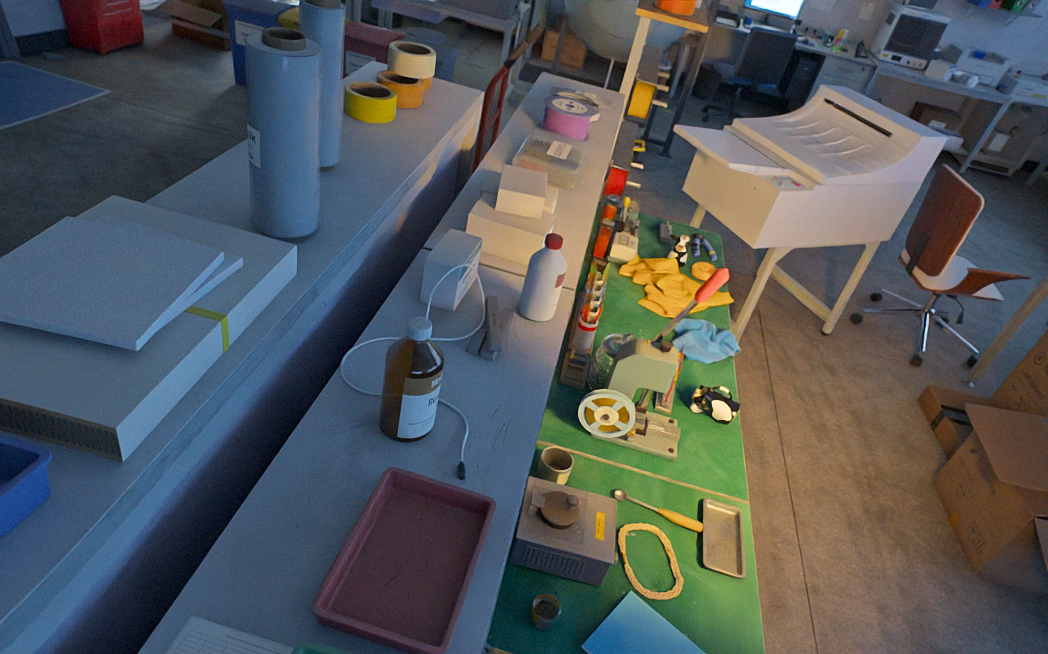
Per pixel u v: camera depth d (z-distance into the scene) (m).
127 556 0.702
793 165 3.088
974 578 2.522
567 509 1.233
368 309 1.318
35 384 0.630
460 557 0.764
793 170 3.036
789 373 3.349
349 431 0.883
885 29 6.538
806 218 3.050
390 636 0.649
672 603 1.250
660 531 1.364
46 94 4.086
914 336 3.907
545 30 7.308
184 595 0.671
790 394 3.210
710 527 1.409
